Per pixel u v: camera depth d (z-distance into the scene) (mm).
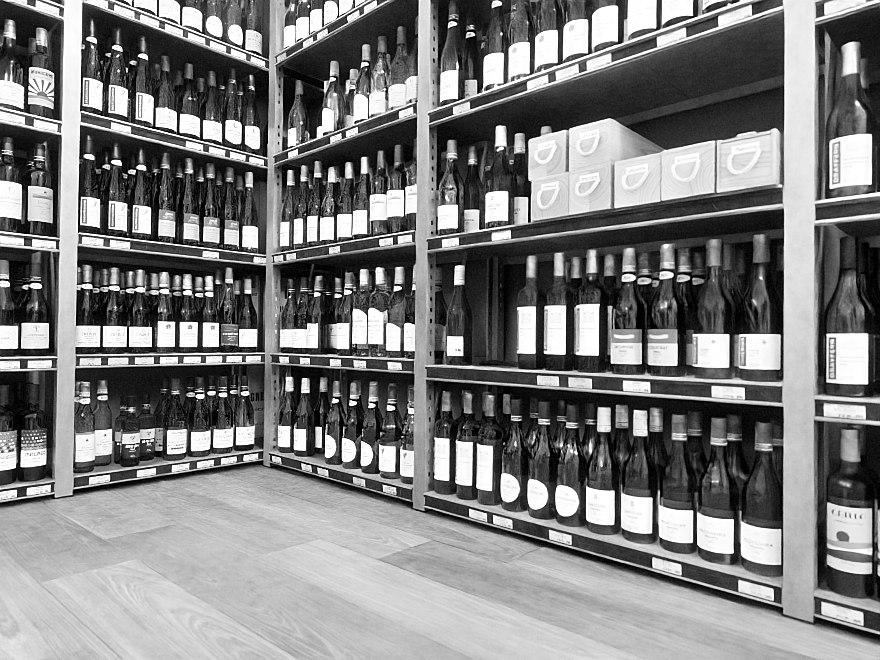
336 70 2231
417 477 1826
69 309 1939
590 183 1411
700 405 1658
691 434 1398
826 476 1396
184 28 2204
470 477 1718
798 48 1145
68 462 1936
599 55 1425
